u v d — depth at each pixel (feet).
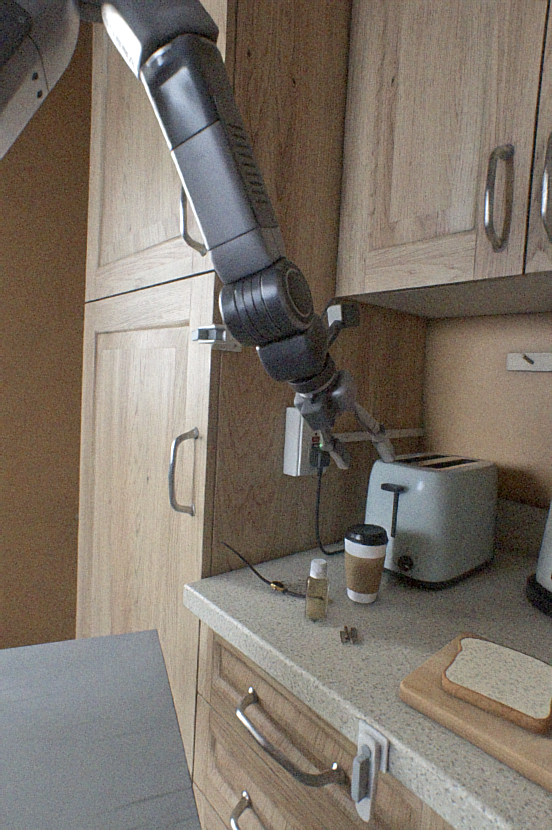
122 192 3.305
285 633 1.977
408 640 1.969
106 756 1.417
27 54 0.962
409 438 3.627
